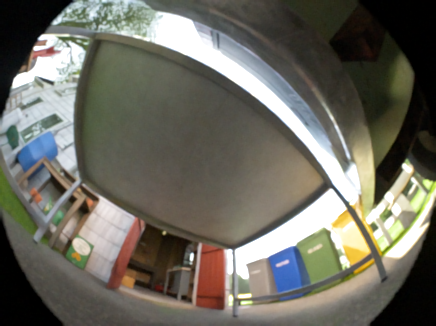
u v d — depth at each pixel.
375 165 0.511
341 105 0.174
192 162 0.672
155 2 0.086
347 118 0.187
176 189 0.792
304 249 1.343
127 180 0.775
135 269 3.030
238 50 0.463
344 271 0.297
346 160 0.291
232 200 0.829
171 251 4.468
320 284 0.367
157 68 0.405
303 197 0.812
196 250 2.700
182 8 0.111
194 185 0.765
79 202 0.914
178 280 2.171
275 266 1.568
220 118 0.538
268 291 1.326
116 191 0.857
